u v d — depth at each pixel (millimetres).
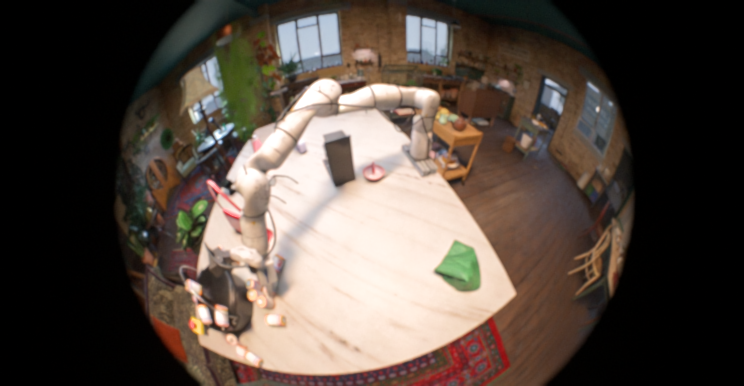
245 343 237
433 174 758
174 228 1371
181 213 541
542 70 1764
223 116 2889
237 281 337
